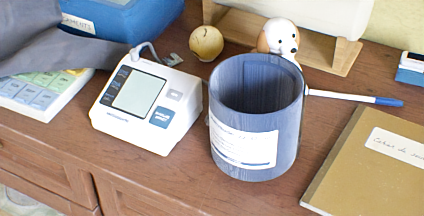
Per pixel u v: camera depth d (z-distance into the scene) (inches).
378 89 35.24
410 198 28.87
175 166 31.20
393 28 37.76
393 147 31.35
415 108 33.98
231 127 27.80
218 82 30.08
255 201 29.39
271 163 29.32
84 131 33.26
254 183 30.23
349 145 31.53
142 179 30.60
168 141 31.00
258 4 35.60
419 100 34.46
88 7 36.49
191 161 31.43
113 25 36.56
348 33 33.80
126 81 32.76
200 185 30.22
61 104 34.50
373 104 34.30
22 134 33.24
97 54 35.86
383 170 30.21
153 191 30.05
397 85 35.46
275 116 26.94
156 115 31.29
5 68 35.04
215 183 30.29
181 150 32.02
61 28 39.50
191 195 29.76
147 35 38.30
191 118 32.83
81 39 35.82
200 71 36.86
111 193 34.32
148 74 32.72
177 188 30.11
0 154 38.95
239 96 32.04
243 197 29.59
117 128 31.87
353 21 33.13
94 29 37.79
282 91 30.78
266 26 30.97
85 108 34.64
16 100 33.94
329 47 37.70
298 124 29.12
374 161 30.66
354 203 28.73
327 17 33.77
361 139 31.83
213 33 36.18
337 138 32.40
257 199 29.48
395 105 33.91
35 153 35.97
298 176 30.50
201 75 36.58
